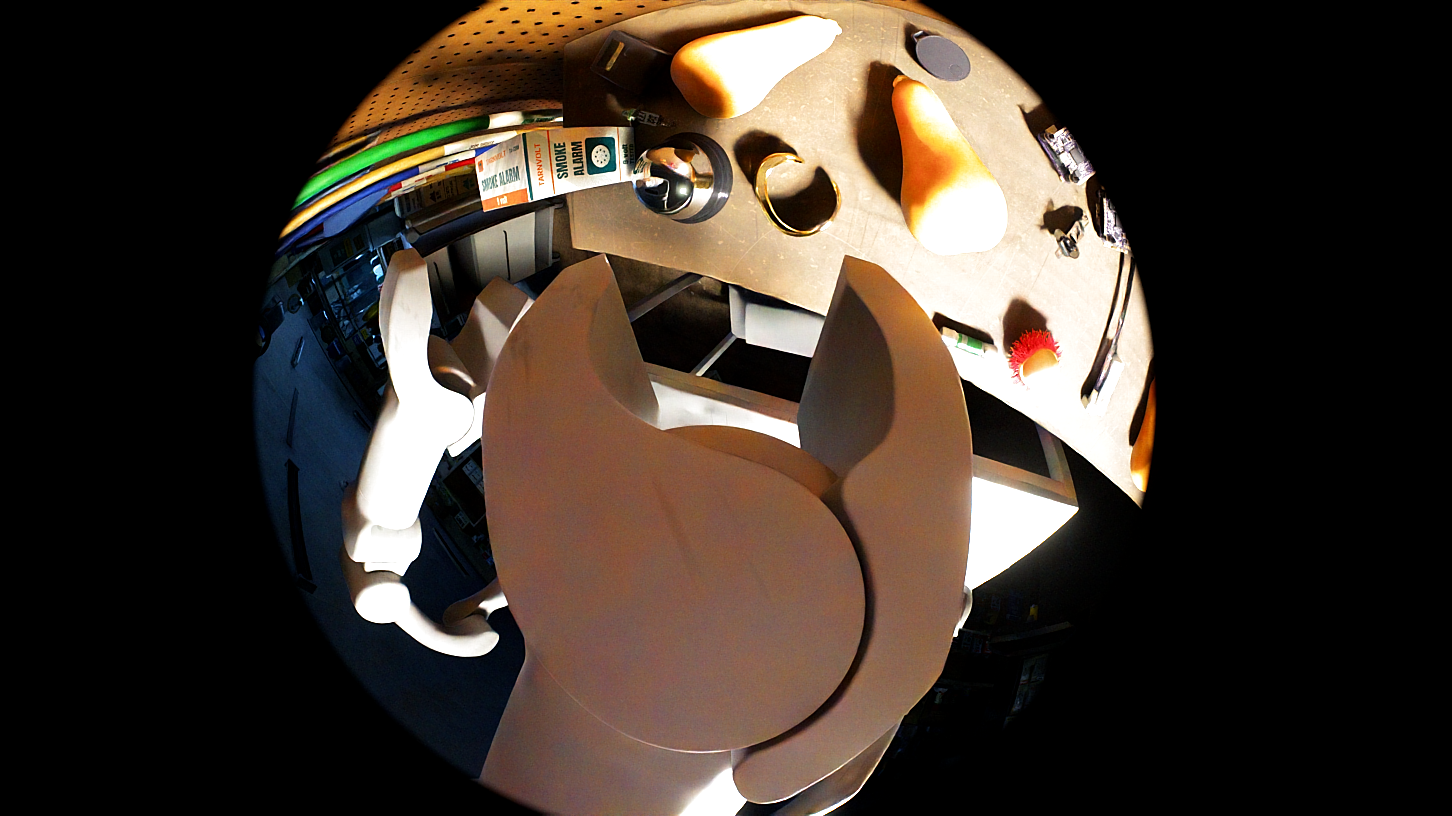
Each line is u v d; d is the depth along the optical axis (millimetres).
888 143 130
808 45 89
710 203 213
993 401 879
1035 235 101
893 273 187
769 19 93
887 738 117
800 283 234
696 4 96
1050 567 953
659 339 1703
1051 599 1017
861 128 132
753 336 986
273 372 843
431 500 4933
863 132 133
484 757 510
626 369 85
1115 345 74
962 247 110
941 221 106
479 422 179
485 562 4517
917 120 90
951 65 59
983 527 259
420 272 104
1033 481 207
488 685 1398
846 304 69
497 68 154
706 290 1344
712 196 207
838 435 75
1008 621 1071
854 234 186
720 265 262
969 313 167
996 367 172
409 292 102
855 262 77
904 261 177
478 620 276
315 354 2321
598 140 181
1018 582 1204
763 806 978
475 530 2035
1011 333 151
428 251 857
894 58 81
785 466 50
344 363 3180
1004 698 1352
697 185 188
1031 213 94
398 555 143
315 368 2164
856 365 66
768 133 166
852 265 75
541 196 170
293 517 526
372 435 127
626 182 247
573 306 63
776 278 243
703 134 185
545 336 57
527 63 172
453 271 1330
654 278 1448
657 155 173
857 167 153
